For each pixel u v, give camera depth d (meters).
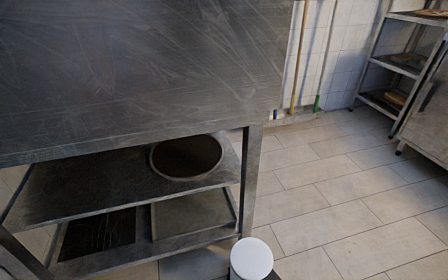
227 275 1.091
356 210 1.382
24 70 0.443
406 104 1.769
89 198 0.822
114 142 0.589
